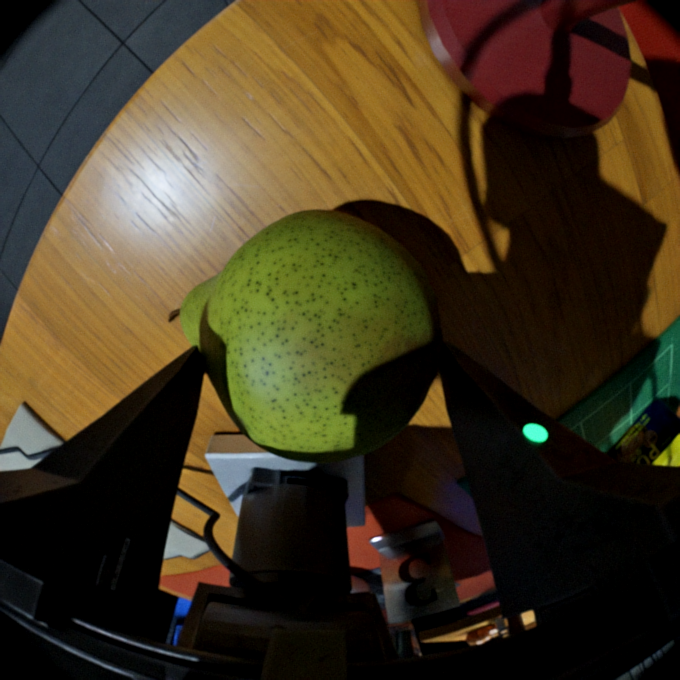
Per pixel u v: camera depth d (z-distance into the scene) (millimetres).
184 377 83
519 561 56
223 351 68
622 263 135
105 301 126
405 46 87
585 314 150
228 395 72
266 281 65
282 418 68
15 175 611
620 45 66
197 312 97
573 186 116
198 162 104
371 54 89
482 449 74
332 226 74
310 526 133
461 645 2291
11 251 730
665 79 129
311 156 107
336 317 64
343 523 151
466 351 154
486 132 105
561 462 50
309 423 68
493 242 128
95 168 97
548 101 83
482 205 120
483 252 130
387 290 69
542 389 173
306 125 101
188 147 100
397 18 81
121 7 438
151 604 56
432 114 101
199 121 96
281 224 75
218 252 122
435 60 90
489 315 145
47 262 113
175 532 222
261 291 65
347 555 137
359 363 66
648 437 184
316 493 152
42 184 653
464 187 116
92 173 98
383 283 69
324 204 117
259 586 102
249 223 118
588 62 72
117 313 130
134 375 147
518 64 76
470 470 80
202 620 74
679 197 115
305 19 80
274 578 108
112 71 540
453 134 105
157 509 67
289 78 92
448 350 93
